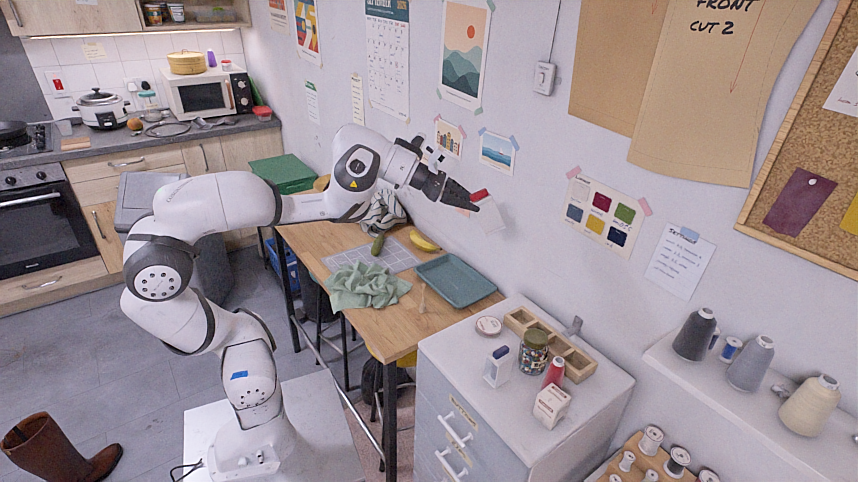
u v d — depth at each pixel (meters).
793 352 0.816
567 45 1.014
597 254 1.114
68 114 2.693
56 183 2.327
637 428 1.171
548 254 1.254
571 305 1.238
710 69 0.789
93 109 2.476
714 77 0.787
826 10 0.650
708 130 0.820
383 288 1.408
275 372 0.992
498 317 1.271
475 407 1.024
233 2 2.899
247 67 3.134
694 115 0.832
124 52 2.715
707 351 0.881
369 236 1.745
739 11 0.730
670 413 1.073
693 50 0.802
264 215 0.852
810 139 0.696
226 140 2.749
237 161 2.848
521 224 1.309
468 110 1.355
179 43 2.858
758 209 0.783
